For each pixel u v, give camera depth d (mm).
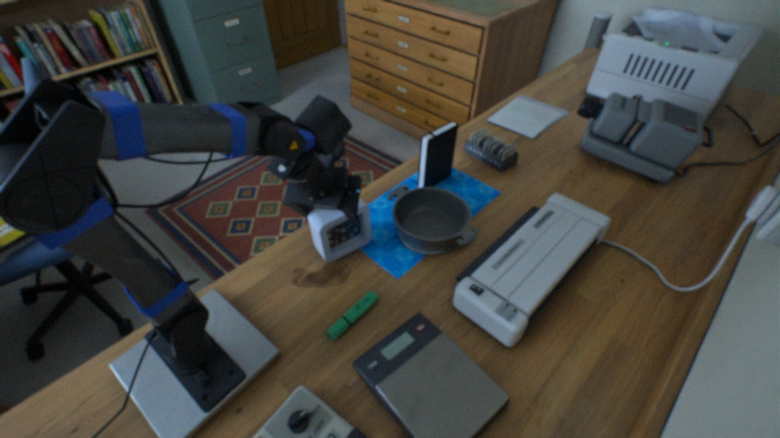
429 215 879
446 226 853
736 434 338
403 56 2215
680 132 873
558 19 2175
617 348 654
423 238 757
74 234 377
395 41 2181
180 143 416
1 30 2106
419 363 606
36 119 359
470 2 1912
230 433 567
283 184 2172
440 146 887
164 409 576
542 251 724
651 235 838
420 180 931
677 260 788
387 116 2571
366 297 716
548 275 684
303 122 575
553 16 2186
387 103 2494
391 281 759
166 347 577
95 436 556
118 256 422
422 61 2113
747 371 396
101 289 1677
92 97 367
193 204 2060
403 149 2411
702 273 764
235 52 2453
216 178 2218
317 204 657
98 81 2363
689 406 481
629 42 1136
